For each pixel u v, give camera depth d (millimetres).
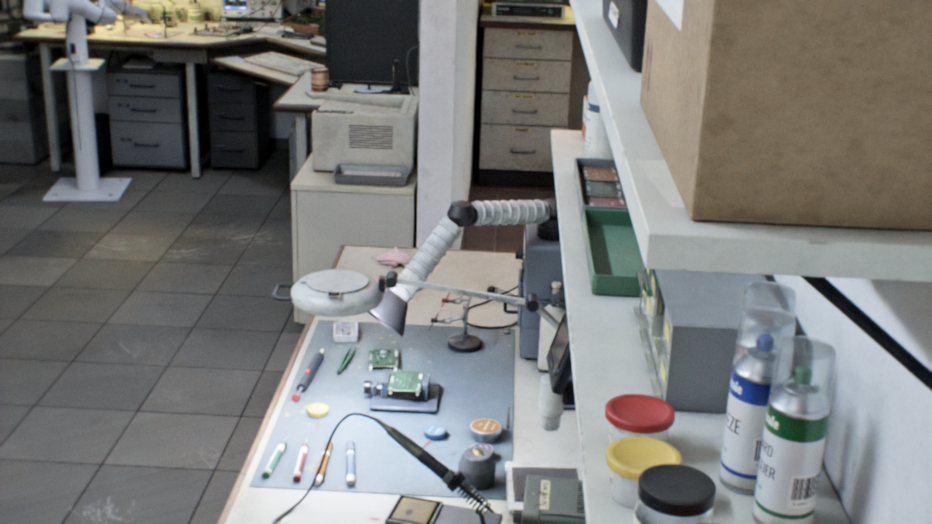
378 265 2865
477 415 2140
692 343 1209
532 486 1730
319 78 4740
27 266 4921
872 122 539
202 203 5816
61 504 3222
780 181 550
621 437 1132
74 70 5603
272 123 6781
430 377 2283
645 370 1330
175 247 5200
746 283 1324
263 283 4827
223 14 6328
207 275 4892
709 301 1268
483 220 2204
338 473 1932
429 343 2434
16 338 4237
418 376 2191
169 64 6166
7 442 3531
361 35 4957
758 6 523
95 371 4005
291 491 1878
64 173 6226
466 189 5563
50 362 4060
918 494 889
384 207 4131
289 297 1930
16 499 3238
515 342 2459
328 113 4185
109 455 3479
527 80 6025
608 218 1803
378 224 4154
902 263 541
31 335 4266
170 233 5375
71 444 3532
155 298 4639
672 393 1230
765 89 535
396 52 4975
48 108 6098
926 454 876
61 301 4575
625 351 1377
